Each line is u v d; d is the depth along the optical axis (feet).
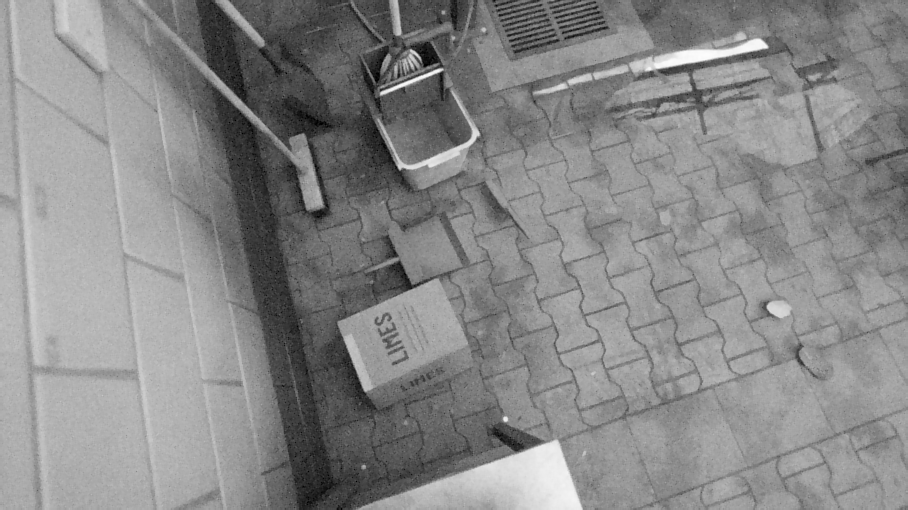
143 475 2.187
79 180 2.364
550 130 6.498
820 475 5.276
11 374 1.662
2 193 1.860
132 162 2.946
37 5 2.446
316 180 5.885
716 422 5.438
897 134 6.507
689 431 5.409
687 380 5.567
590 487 5.240
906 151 5.847
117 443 2.082
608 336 5.707
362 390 5.517
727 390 5.534
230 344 3.597
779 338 5.708
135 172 2.946
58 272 2.032
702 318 5.772
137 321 2.501
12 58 2.163
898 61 6.850
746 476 5.274
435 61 5.426
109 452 2.018
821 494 5.221
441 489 2.900
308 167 5.920
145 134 3.235
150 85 3.548
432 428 5.403
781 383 5.561
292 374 4.945
